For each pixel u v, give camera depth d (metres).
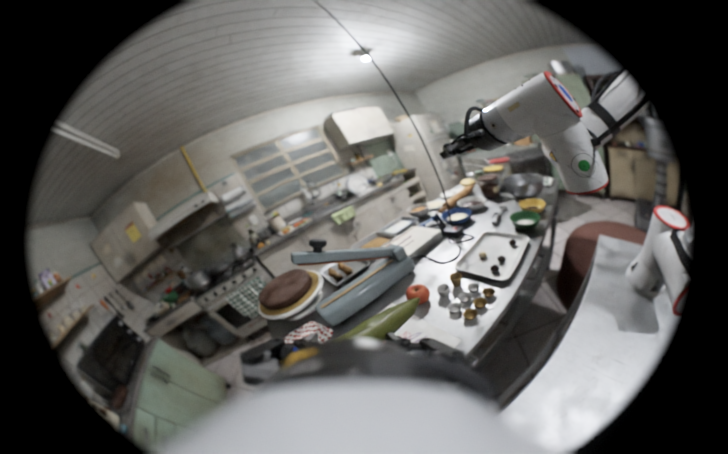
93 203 0.750
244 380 0.077
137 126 0.587
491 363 0.745
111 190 0.923
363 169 2.573
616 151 0.687
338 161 2.395
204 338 1.541
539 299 0.936
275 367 0.087
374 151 2.596
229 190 1.810
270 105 1.632
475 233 0.668
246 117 1.648
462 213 0.814
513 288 0.381
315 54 0.901
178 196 1.512
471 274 0.498
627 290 0.147
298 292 0.574
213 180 1.689
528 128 0.160
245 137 1.738
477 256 0.550
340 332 0.490
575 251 0.722
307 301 0.561
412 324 0.430
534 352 0.648
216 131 1.538
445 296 0.464
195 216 1.665
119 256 1.007
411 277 0.602
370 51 1.037
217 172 1.690
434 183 2.609
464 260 0.556
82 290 0.463
